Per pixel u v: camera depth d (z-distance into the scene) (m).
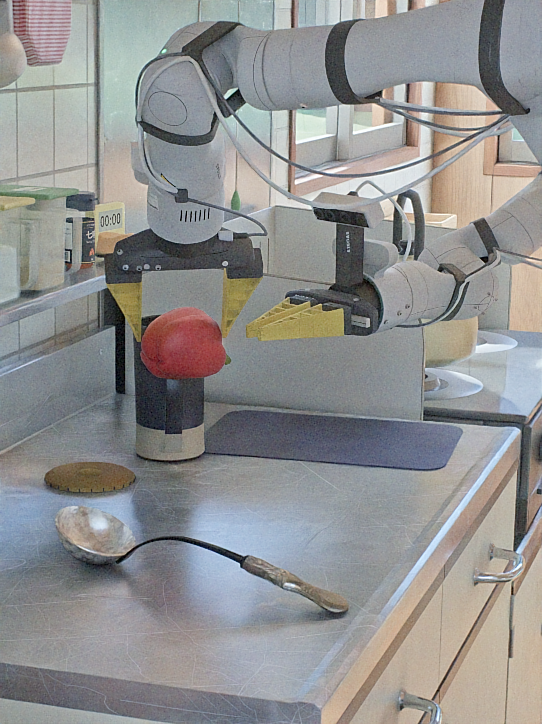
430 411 2.144
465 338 2.210
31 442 1.950
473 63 1.333
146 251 1.648
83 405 2.113
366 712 1.367
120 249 1.658
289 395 2.164
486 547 1.888
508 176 4.058
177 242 1.616
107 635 1.347
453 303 1.983
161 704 1.255
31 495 1.735
